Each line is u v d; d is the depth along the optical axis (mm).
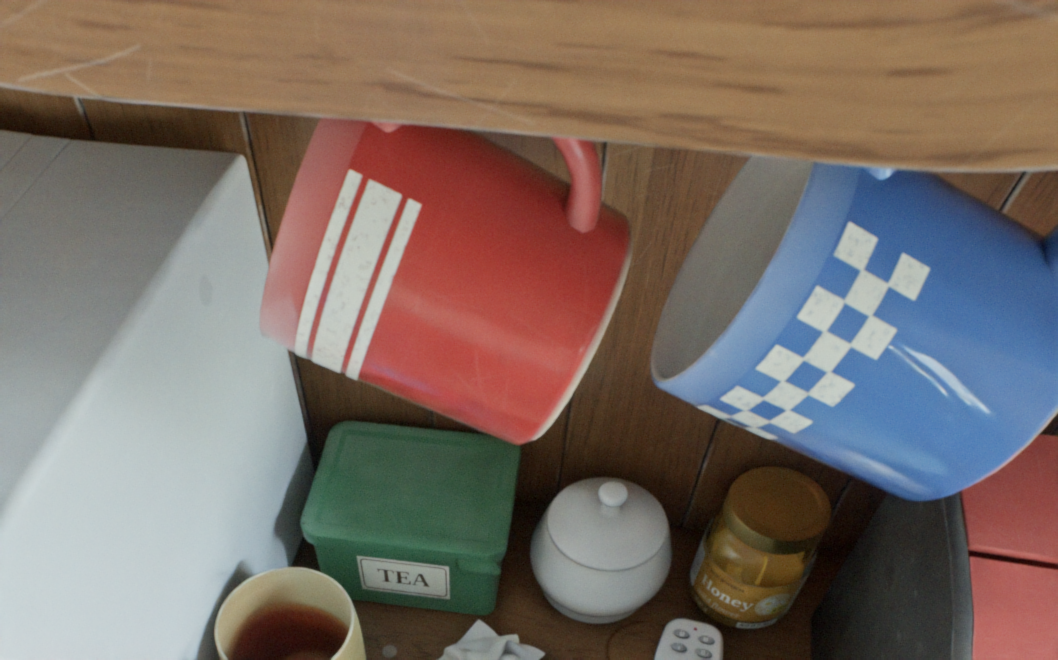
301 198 222
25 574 308
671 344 275
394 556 545
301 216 223
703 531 626
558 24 114
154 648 416
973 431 228
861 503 570
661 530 534
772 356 220
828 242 204
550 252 233
